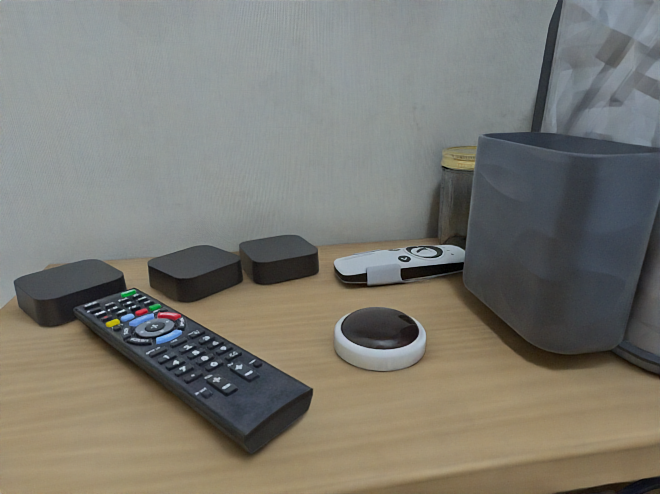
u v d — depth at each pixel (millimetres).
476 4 477
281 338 336
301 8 446
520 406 265
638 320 293
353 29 462
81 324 358
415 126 509
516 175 299
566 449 236
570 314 278
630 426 251
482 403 267
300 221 521
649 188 255
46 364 308
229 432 223
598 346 289
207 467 224
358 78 479
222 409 233
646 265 283
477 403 267
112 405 268
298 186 507
